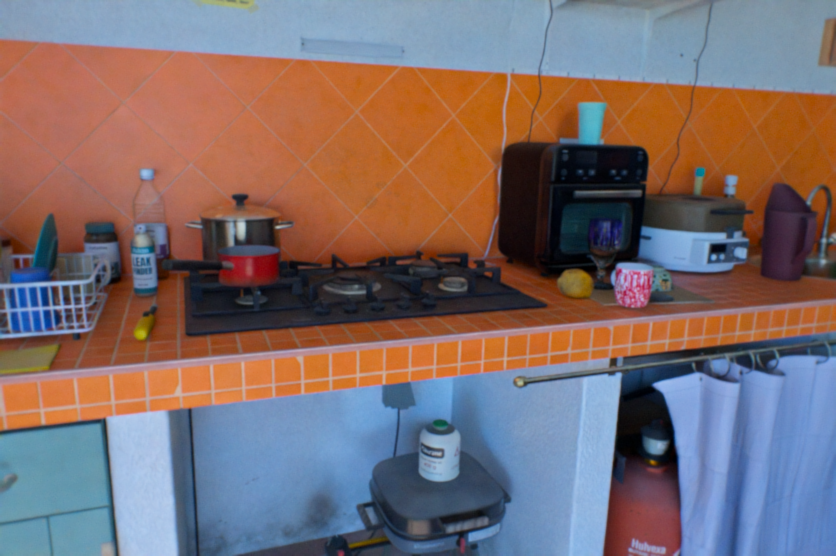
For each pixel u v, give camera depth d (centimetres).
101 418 106.4
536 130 203.4
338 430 203.3
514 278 177.9
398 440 211.9
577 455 145.9
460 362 127.2
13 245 159.0
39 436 101.7
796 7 230.6
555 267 175.9
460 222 201.1
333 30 175.6
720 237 185.9
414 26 183.2
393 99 184.8
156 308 135.3
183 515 163.8
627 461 167.6
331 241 187.7
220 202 174.2
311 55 175.0
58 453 103.3
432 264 177.1
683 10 214.0
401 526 154.6
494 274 164.9
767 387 147.1
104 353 110.3
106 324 126.6
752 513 155.4
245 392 112.8
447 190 197.1
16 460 101.3
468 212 201.3
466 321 135.3
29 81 152.6
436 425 164.6
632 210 182.1
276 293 151.0
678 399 148.6
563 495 152.4
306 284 154.9
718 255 184.8
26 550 104.9
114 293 150.6
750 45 227.1
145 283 147.4
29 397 100.5
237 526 198.3
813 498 171.7
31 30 151.3
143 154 164.8
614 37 207.0
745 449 153.9
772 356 187.7
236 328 123.4
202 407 186.0
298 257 185.2
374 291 155.3
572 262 180.2
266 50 170.7
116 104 160.1
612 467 164.8
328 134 180.4
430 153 192.5
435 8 184.2
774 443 161.9
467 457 177.5
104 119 159.9
